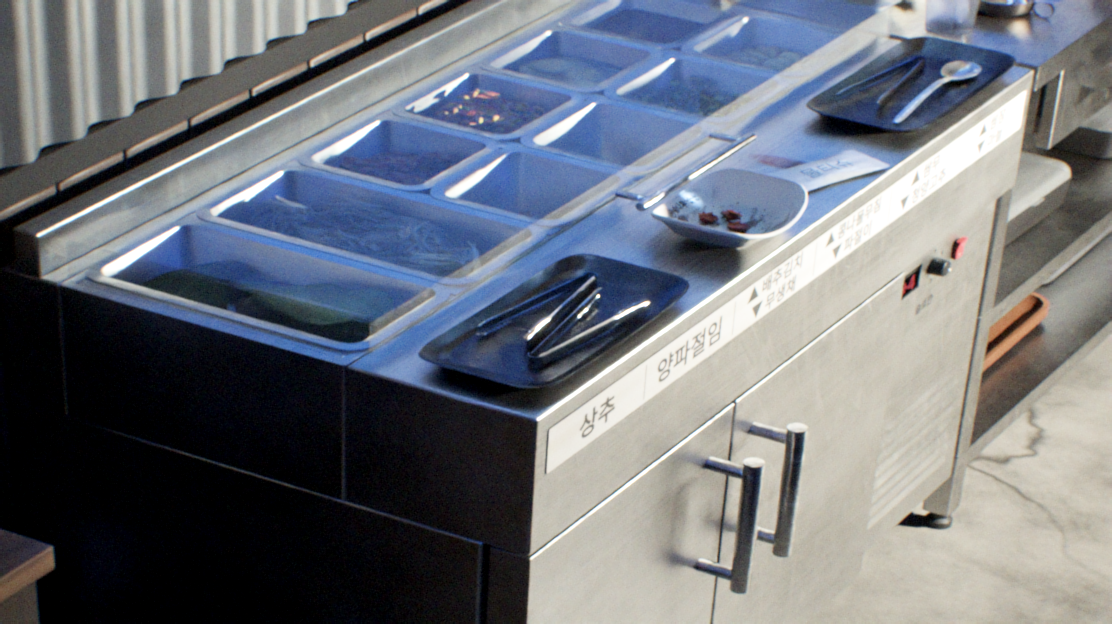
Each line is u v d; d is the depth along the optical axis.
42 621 3.296
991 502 4.165
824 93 3.470
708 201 3.193
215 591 3.127
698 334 3.023
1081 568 4.016
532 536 2.867
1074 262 4.559
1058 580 3.987
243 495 3.027
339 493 2.957
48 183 3.043
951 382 3.843
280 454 2.968
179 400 2.997
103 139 3.096
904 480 3.829
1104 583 3.984
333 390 2.884
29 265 2.997
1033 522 4.120
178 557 3.127
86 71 3.051
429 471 2.880
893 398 3.674
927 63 3.587
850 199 3.245
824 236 3.216
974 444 4.045
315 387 2.894
